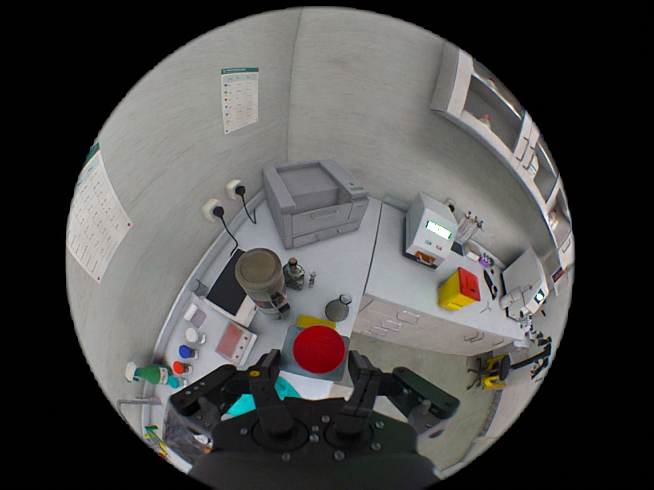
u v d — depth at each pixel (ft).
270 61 0.985
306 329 0.310
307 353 0.281
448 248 2.080
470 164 1.752
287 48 0.901
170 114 0.571
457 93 0.576
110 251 0.536
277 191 1.952
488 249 2.762
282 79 1.498
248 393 0.256
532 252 1.387
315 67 1.375
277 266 1.045
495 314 2.008
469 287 1.593
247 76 0.972
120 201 0.537
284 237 2.116
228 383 0.245
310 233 2.257
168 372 1.072
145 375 0.671
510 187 1.403
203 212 1.723
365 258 2.423
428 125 1.668
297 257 2.318
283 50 0.904
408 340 3.629
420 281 2.300
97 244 0.356
